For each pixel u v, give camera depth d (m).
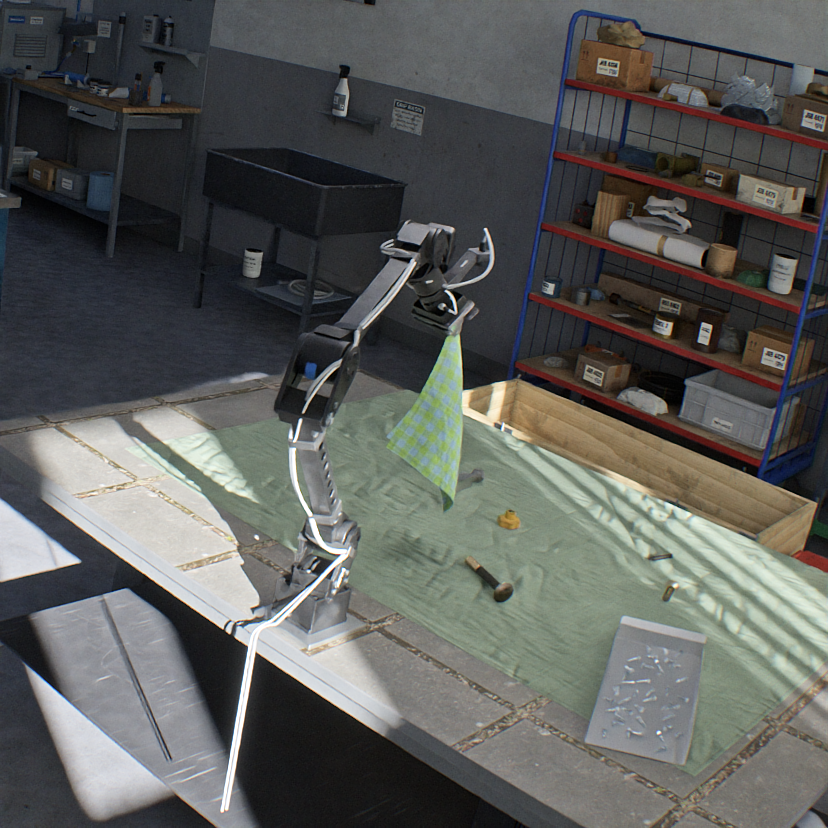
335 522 1.994
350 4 6.465
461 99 5.956
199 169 7.532
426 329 6.253
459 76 5.952
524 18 5.615
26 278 6.690
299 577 2.021
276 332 6.295
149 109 7.213
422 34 6.106
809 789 1.626
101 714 2.585
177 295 6.731
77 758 2.758
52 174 7.897
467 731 1.777
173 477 2.591
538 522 2.562
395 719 1.818
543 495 2.707
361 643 2.015
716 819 1.560
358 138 6.509
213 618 2.153
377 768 2.494
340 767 2.488
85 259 7.227
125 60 8.006
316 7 6.660
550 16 5.499
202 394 3.101
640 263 5.250
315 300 6.146
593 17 5.317
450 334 2.199
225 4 7.230
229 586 2.163
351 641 2.019
